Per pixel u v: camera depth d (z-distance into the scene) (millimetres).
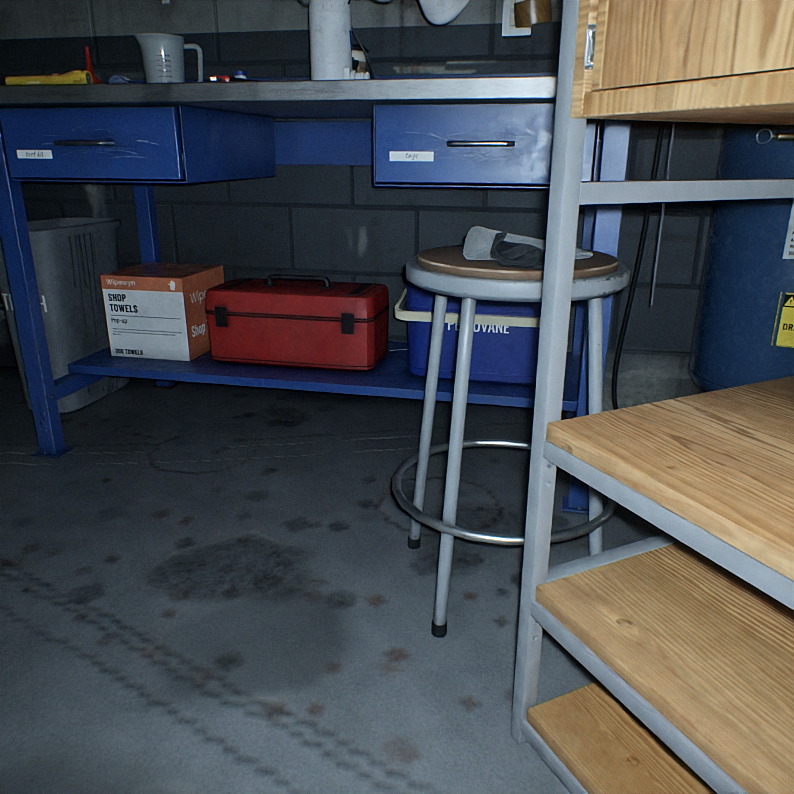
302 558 1386
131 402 2247
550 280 748
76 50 2159
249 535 1469
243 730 972
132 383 2432
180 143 1507
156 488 1672
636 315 2058
